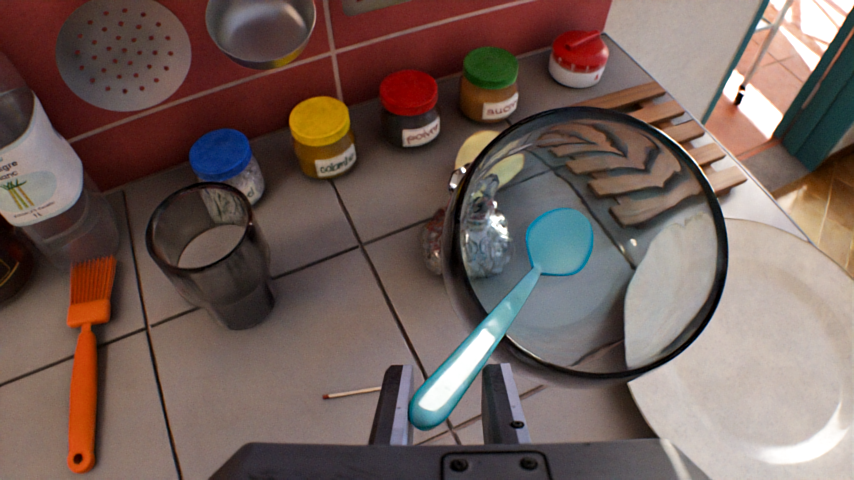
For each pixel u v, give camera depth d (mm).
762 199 531
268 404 419
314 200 531
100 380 427
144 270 488
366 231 510
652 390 404
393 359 440
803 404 404
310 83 552
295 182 544
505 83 543
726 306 456
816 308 450
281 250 499
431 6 540
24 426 402
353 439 404
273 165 558
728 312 453
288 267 489
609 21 685
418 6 534
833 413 398
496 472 101
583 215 274
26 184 387
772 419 399
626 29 712
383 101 526
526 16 606
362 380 430
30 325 455
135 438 401
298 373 433
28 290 475
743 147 1745
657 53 786
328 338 450
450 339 449
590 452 104
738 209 523
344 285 478
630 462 101
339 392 424
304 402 420
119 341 447
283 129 587
